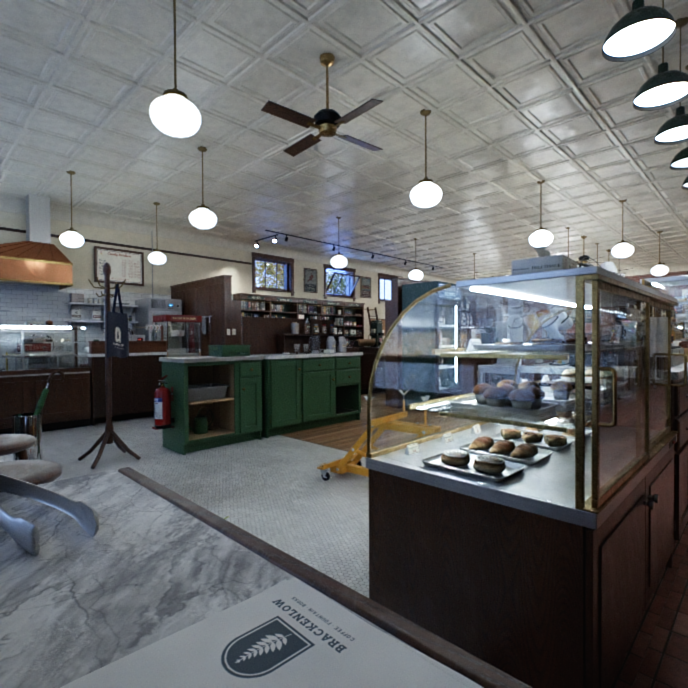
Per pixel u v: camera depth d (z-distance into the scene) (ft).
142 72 13.349
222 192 24.223
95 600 0.912
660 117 16.236
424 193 15.319
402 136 17.689
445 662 0.740
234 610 0.708
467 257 43.742
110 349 12.309
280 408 15.939
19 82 13.851
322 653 0.609
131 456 13.319
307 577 0.998
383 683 0.555
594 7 10.863
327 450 13.896
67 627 0.826
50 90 14.298
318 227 31.784
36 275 23.555
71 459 13.022
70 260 27.136
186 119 9.879
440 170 21.219
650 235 34.765
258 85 14.074
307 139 13.359
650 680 4.480
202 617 0.853
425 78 13.768
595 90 14.510
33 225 24.283
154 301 28.431
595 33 11.787
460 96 14.749
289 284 39.668
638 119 16.433
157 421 13.482
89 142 18.048
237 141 18.063
